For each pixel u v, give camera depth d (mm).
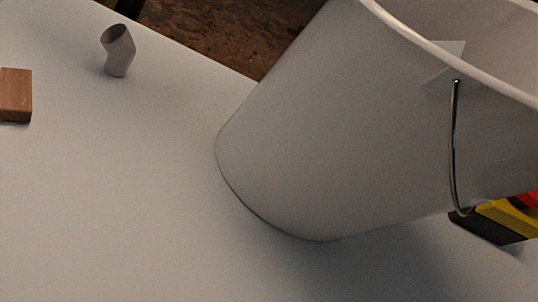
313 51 328
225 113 550
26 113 449
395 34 256
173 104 543
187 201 428
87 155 449
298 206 379
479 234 469
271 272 385
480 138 240
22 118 457
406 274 412
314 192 355
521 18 340
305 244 416
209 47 1987
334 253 414
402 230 455
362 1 271
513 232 445
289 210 391
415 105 257
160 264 369
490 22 356
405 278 408
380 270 410
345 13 298
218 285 365
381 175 300
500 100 222
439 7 375
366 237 438
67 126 476
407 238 447
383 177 300
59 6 677
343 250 419
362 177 312
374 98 277
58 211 390
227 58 1943
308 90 330
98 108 509
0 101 448
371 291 390
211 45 2005
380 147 288
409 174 285
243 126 426
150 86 563
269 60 2004
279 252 403
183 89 572
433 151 263
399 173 290
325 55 313
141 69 588
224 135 472
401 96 262
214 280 368
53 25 631
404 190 298
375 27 270
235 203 438
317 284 385
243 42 2089
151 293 348
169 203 422
